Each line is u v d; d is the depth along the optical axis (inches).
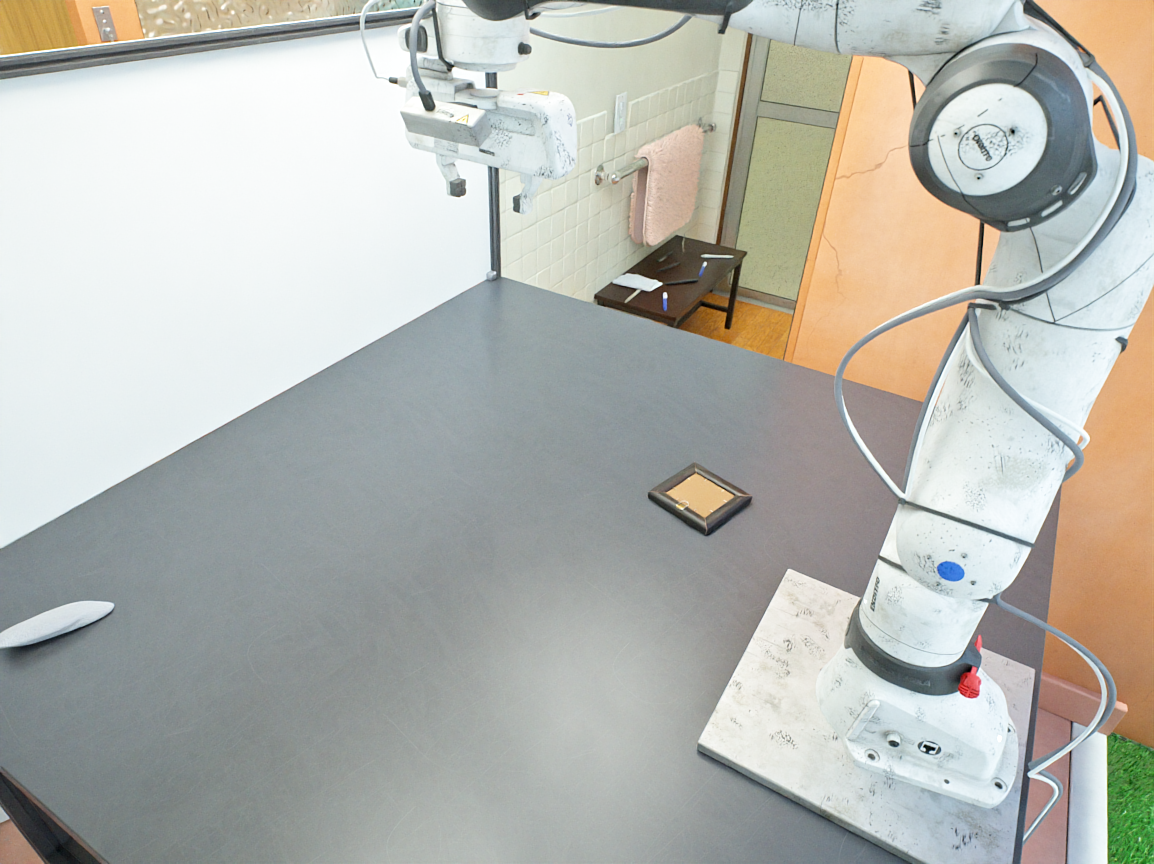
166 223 43.97
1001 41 19.60
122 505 45.18
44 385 41.04
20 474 41.49
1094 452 58.64
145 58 39.22
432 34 28.55
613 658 37.67
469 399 56.28
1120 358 54.55
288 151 49.53
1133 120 47.61
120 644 37.03
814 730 34.18
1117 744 69.10
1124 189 19.21
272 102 47.33
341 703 34.92
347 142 53.51
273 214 50.15
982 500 23.82
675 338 65.59
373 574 41.55
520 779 32.31
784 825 31.19
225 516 44.80
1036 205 19.68
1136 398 55.32
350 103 52.60
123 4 42.25
